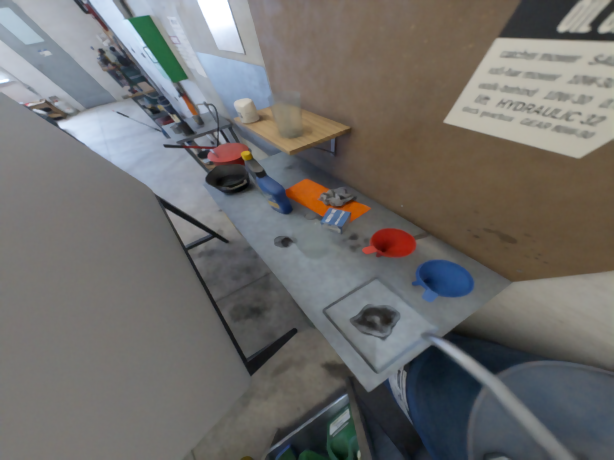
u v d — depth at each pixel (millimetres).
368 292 524
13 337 197
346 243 631
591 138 247
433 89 340
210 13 699
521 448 356
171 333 368
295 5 426
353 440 653
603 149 246
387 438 794
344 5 354
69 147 615
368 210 707
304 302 531
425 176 481
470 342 635
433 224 579
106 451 189
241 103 588
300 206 759
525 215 369
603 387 392
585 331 462
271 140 559
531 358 453
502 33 242
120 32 2385
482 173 375
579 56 214
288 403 1035
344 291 537
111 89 4848
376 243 482
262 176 572
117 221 512
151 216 720
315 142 534
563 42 215
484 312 725
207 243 1775
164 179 2514
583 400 384
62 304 256
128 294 357
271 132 589
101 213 482
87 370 225
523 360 430
